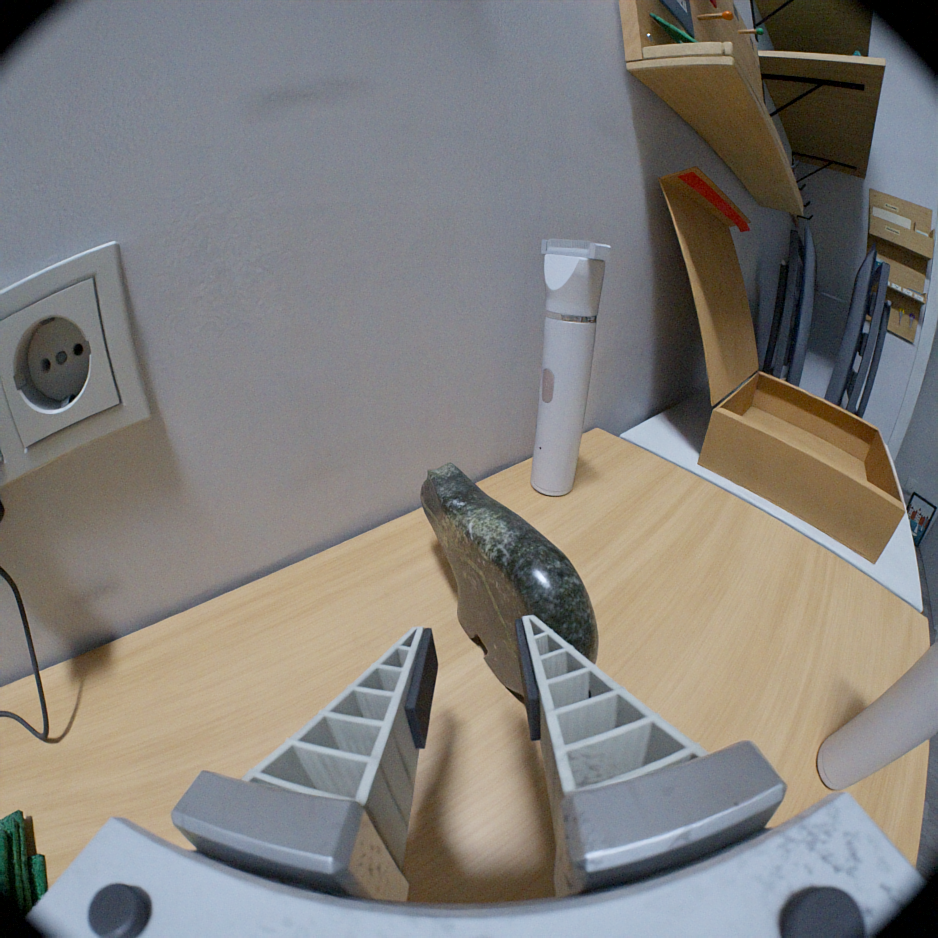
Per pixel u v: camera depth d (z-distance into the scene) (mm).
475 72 140
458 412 255
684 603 185
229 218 121
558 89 173
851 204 625
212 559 184
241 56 76
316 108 113
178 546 168
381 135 139
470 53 130
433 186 170
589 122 202
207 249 122
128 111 62
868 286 400
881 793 54
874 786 59
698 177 246
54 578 118
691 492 274
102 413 114
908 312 604
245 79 85
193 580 180
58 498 113
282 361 169
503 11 117
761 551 213
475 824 101
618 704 54
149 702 124
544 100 173
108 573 142
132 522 146
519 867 84
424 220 178
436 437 253
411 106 137
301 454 197
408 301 197
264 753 118
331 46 95
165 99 70
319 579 206
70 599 128
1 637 93
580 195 232
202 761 108
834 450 381
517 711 143
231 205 118
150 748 104
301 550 222
